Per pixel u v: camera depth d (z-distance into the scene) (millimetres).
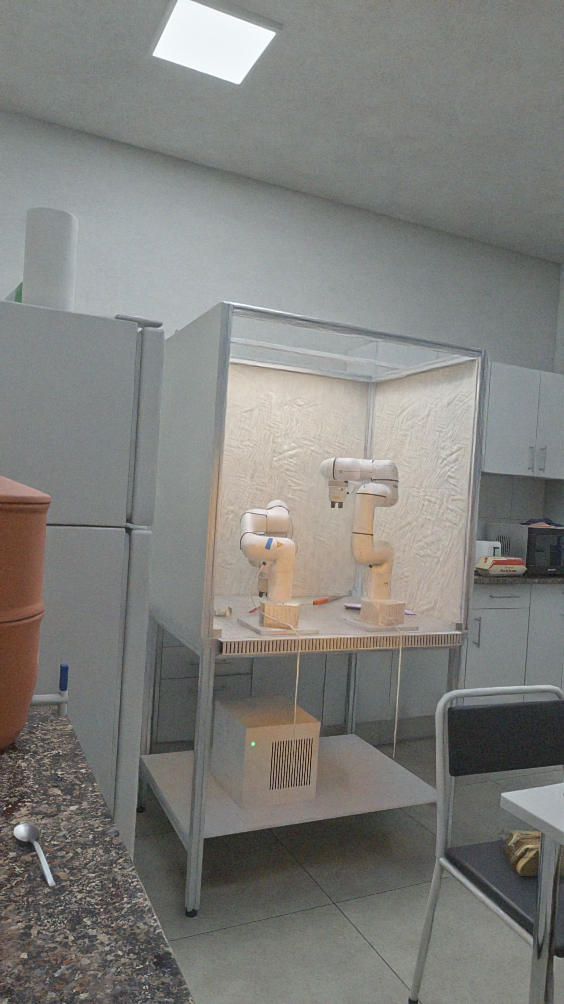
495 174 3514
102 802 890
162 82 2897
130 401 1493
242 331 3749
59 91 3014
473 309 4420
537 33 2453
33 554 1030
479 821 2813
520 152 3281
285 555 2216
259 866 2370
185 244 3592
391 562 2390
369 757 2823
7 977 569
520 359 4608
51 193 3300
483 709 1753
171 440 2444
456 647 2435
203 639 2032
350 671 3084
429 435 2714
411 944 2005
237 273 3722
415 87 2819
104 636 1490
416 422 2799
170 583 2360
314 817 2268
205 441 2084
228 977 1822
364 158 3435
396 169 3528
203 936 1982
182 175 3570
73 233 1516
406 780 2615
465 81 2758
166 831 2570
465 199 3824
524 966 1940
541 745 1806
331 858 2453
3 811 849
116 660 1505
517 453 4197
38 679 1436
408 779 2625
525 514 4683
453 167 3469
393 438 2946
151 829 2577
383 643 2263
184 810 2258
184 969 1841
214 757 2548
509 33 2462
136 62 2771
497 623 3858
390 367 2863
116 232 3439
